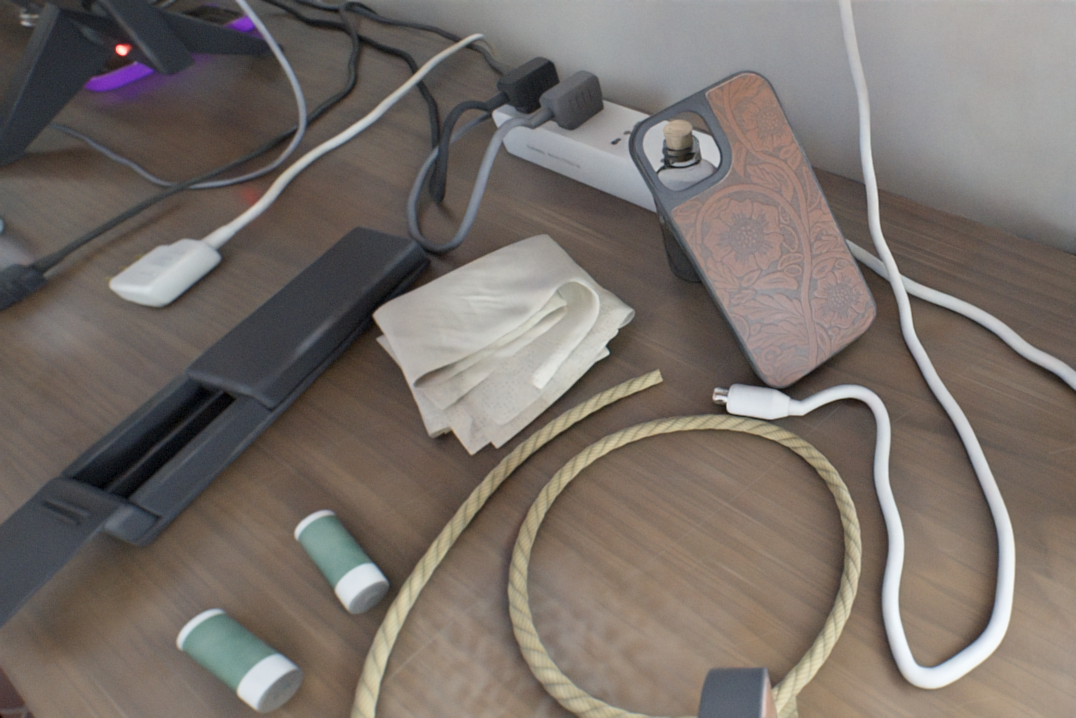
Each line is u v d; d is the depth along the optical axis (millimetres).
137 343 341
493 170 453
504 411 307
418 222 413
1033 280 378
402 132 487
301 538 256
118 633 242
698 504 280
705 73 538
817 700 228
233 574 258
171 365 331
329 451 297
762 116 293
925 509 279
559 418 302
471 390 312
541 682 228
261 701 217
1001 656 238
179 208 422
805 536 270
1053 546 267
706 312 359
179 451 288
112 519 251
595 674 233
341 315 329
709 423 302
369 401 316
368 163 458
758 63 502
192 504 278
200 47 528
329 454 296
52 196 430
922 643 241
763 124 293
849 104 484
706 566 261
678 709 226
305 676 232
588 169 424
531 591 254
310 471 289
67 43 461
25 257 388
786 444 296
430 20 695
